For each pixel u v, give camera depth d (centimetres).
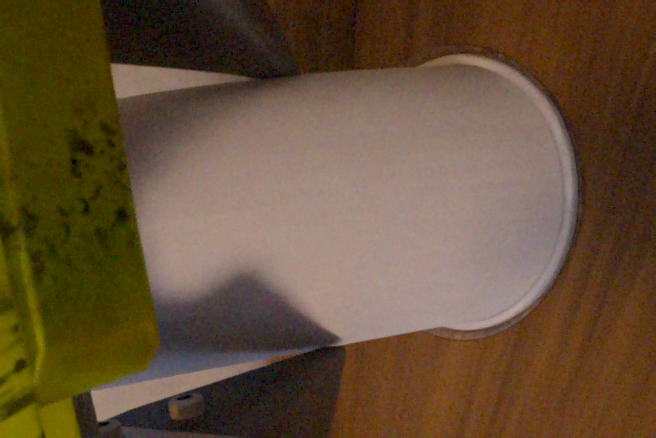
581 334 21.3
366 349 44.8
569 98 19.4
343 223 9.7
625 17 16.2
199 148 8.7
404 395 39.1
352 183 9.7
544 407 24.3
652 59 15.7
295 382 9.3
